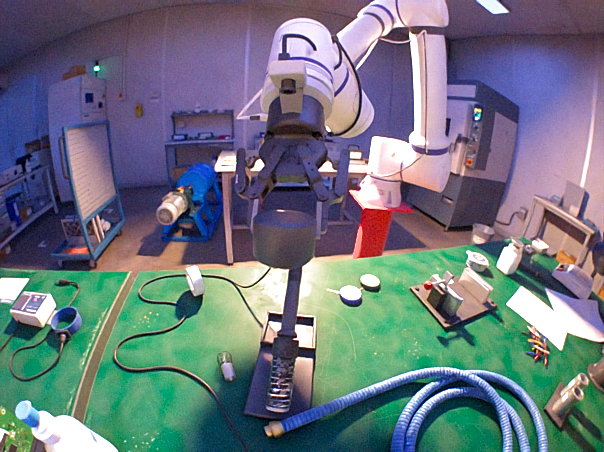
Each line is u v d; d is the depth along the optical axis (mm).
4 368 165
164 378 277
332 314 421
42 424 81
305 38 235
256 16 2770
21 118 2334
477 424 194
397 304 444
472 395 234
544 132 1672
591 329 242
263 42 2995
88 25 2053
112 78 2705
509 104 1900
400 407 251
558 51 991
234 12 2676
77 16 1617
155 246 1984
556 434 105
